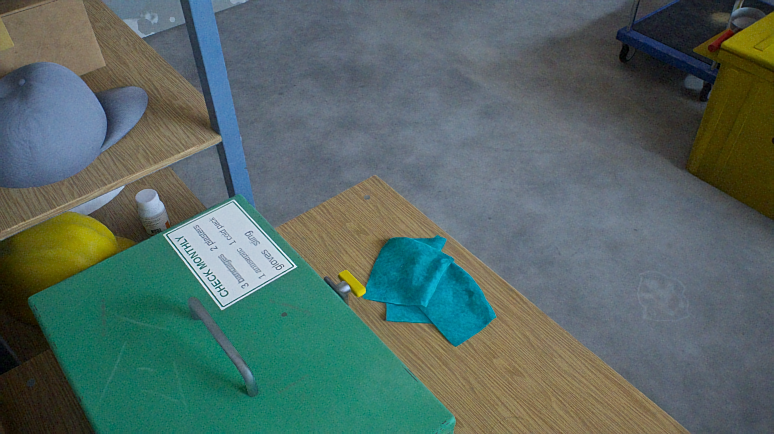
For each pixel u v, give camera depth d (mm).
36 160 873
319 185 2337
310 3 3338
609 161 2420
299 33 3119
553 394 827
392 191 1103
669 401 1716
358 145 2500
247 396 638
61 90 886
